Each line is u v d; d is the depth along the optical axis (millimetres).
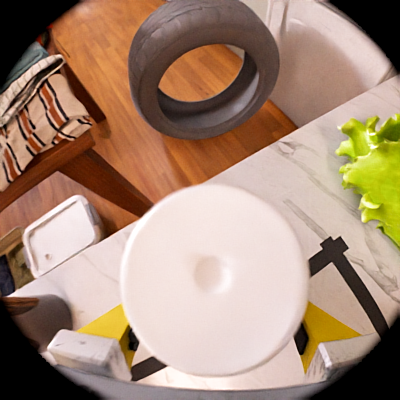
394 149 165
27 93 352
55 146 353
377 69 576
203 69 1416
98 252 266
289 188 275
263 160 291
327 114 310
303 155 289
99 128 1314
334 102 832
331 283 231
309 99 951
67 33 1823
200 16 573
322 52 735
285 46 878
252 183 281
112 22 1773
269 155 293
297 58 864
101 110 1281
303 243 250
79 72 1542
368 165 200
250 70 1057
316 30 692
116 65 1519
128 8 1849
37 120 341
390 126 177
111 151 1244
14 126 337
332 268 237
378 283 224
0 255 1068
